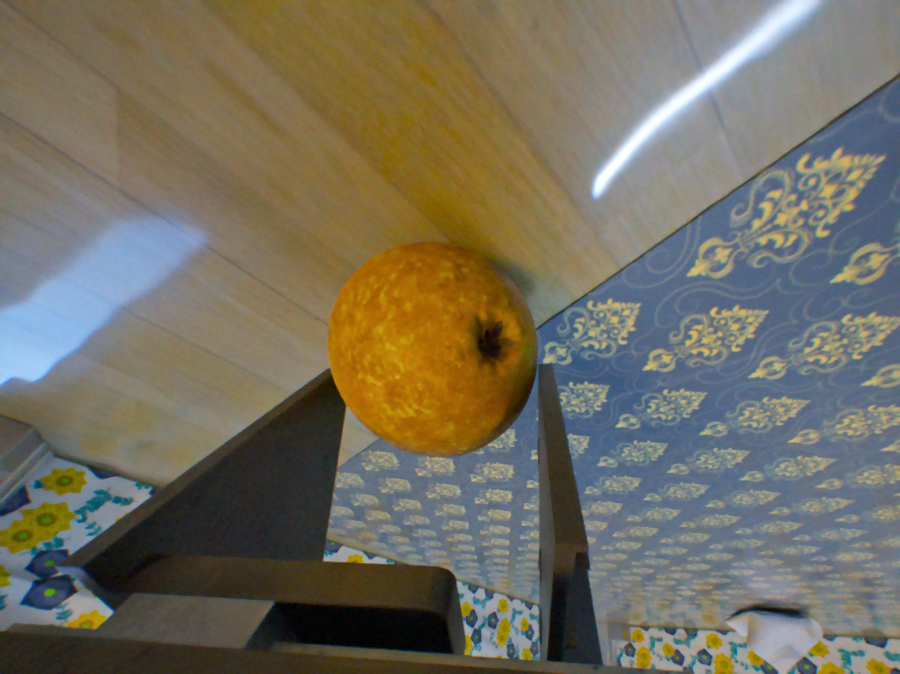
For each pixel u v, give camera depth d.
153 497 0.061
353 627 0.050
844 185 0.088
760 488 0.217
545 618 0.069
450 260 0.084
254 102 0.091
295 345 0.167
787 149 0.085
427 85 0.084
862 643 0.554
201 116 0.095
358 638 0.052
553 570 0.051
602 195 0.098
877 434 0.162
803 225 0.096
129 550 0.054
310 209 0.112
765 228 0.098
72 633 0.051
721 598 0.471
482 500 0.296
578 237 0.108
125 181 0.113
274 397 0.208
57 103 0.097
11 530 0.317
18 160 0.112
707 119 0.082
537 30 0.074
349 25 0.077
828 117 0.079
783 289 0.112
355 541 0.485
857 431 0.162
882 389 0.140
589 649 0.091
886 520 0.229
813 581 0.356
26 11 0.082
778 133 0.082
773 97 0.078
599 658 0.090
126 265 0.141
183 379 0.205
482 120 0.088
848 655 0.559
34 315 0.175
